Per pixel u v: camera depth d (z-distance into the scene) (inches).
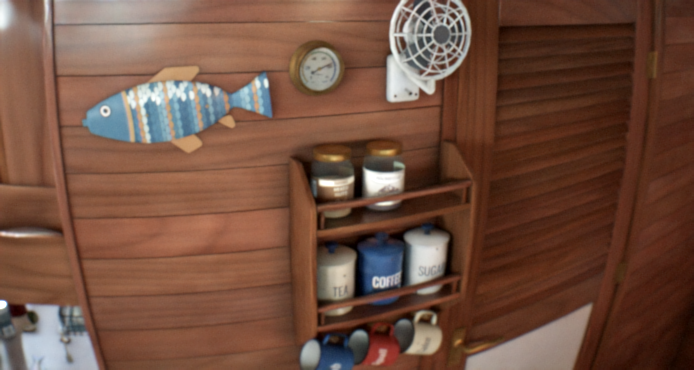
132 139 33.10
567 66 46.86
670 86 53.95
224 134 35.71
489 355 46.48
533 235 47.17
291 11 37.12
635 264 54.30
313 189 35.55
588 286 50.92
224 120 35.49
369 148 36.85
